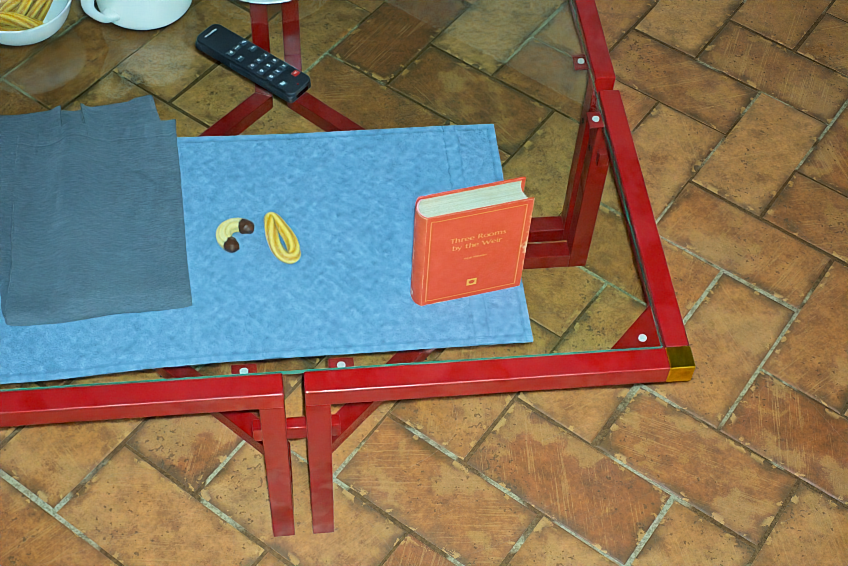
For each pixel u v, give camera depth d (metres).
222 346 1.518
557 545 1.791
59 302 1.523
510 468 1.860
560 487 1.845
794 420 1.928
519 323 1.556
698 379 1.965
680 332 1.561
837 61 2.400
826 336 2.023
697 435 1.906
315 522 1.754
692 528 1.815
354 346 1.526
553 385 1.533
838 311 2.053
